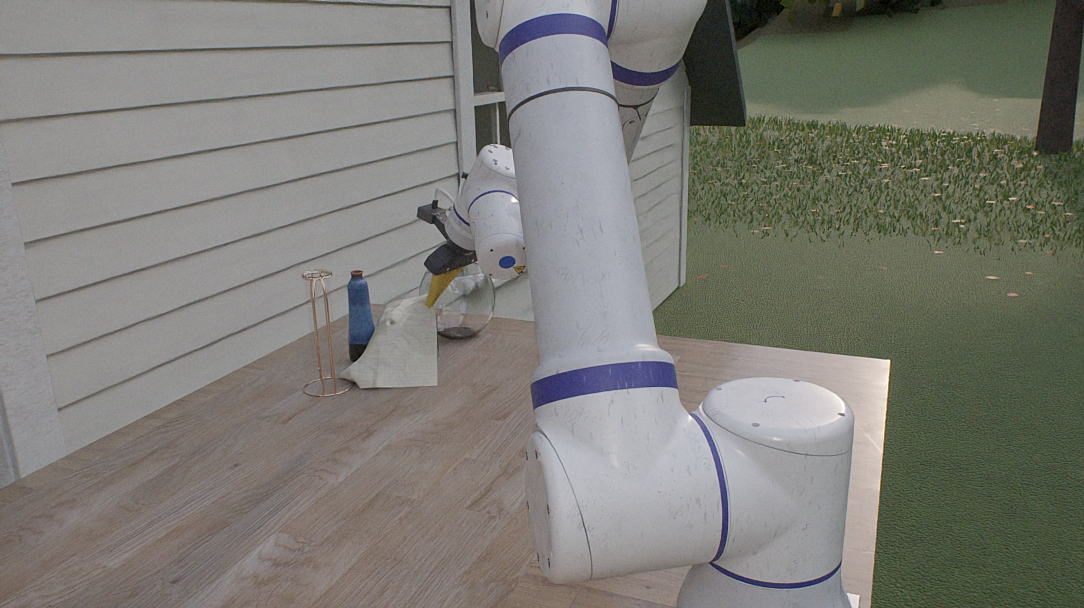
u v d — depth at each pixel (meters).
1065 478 3.119
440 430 1.553
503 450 1.473
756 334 4.670
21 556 1.197
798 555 0.886
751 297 5.320
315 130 2.129
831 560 0.907
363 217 2.357
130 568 1.164
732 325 4.821
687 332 4.725
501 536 1.219
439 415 1.615
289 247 2.091
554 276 0.917
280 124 2.016
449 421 1.588
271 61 1.973
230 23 1.846
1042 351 4.336
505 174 1.569
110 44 1.581
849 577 1.113
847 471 0.892
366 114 2.316
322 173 2.184
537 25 0.979
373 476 1.395
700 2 1.057
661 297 5.202
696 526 0.848
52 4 1.477
